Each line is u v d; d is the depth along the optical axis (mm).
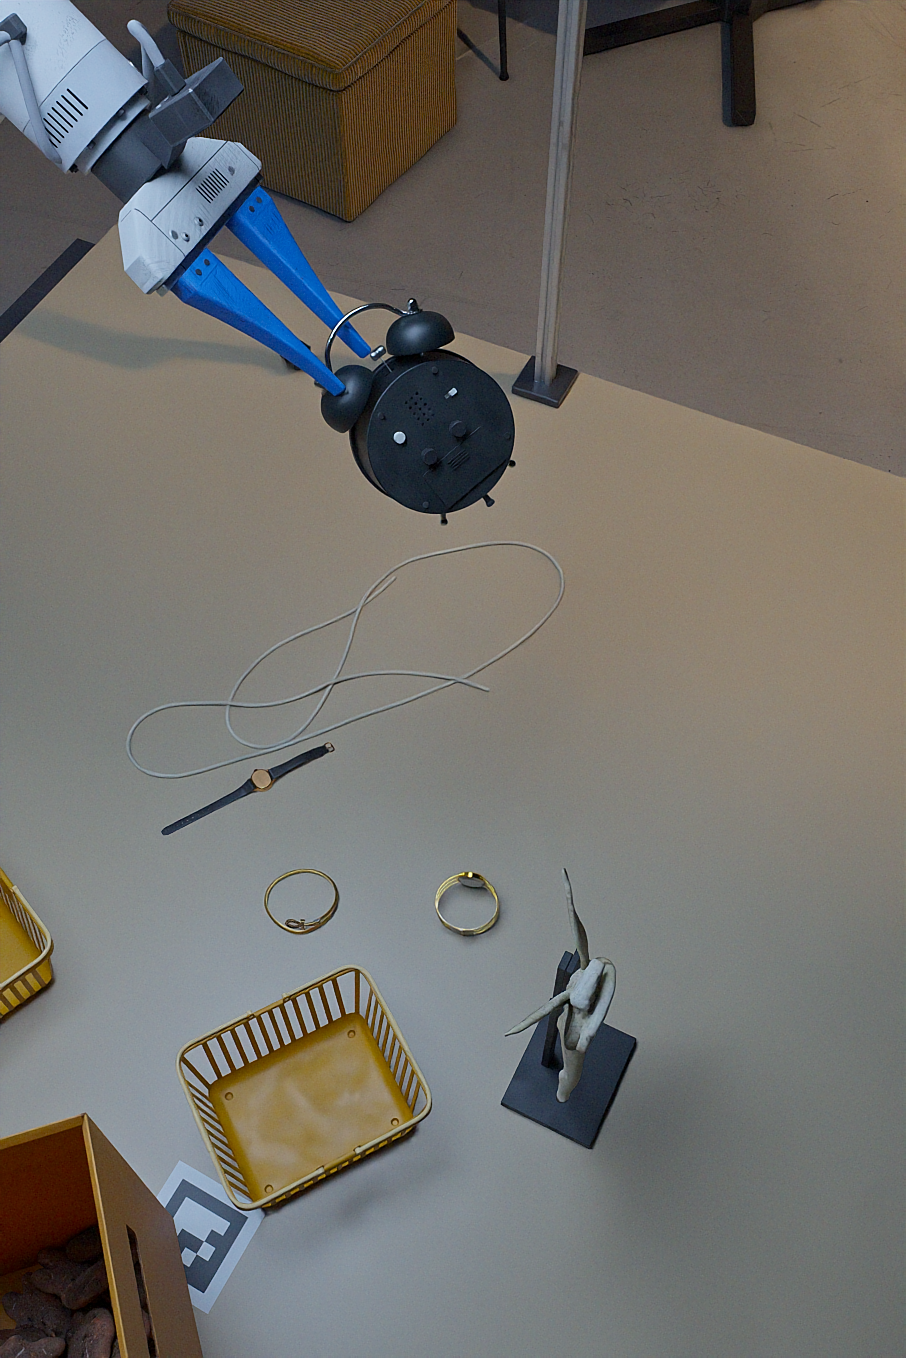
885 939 1183
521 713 1317
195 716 1316
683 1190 1065
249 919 1196
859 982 1161
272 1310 1017
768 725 1308
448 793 1267
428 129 2914
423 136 2910
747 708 1319
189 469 1500
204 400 1560
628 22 3180
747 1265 1034
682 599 1395
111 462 1506
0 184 2918
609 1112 1099
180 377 1582
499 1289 1025
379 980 1163
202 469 1500
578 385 1572
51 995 1157
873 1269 1032
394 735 1303
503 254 2781
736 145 2988
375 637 1369
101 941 1185
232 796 1264
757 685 1335
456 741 1299
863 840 1238
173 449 1517
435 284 2729
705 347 2623
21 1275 1028
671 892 1209
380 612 1387
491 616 1384
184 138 808
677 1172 1072
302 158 2759
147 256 830
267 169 2842
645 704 1322
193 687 1335
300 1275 1031
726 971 1167
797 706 1321
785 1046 1130
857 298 2701
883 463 2449
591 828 1246
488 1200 1061
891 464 2448
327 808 1258
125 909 1202
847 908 1200
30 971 1090
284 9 2621
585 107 3070
